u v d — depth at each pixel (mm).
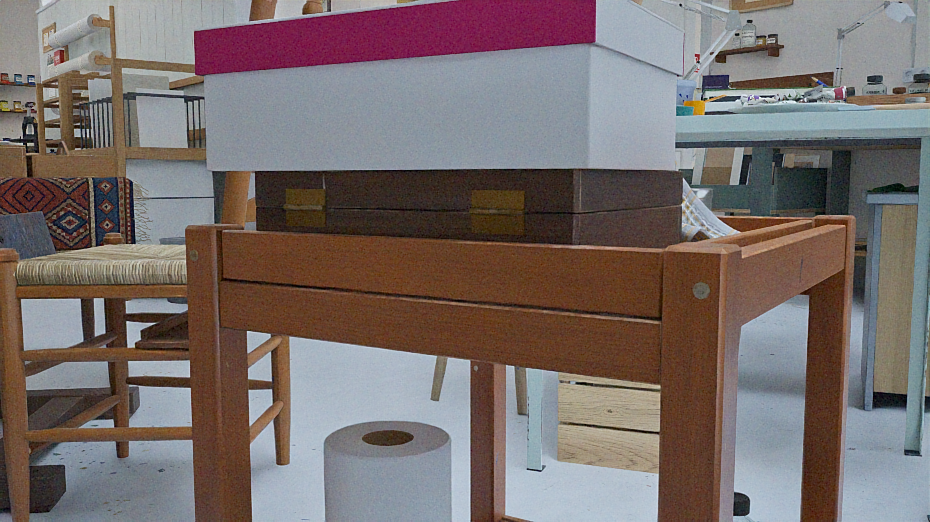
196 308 700
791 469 1736
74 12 6541
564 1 516
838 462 866
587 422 1755
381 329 604
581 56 519
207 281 690
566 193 540
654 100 632
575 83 522
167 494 1603
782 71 4890
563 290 527
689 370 482
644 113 612
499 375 1089
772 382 2473
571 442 1772
